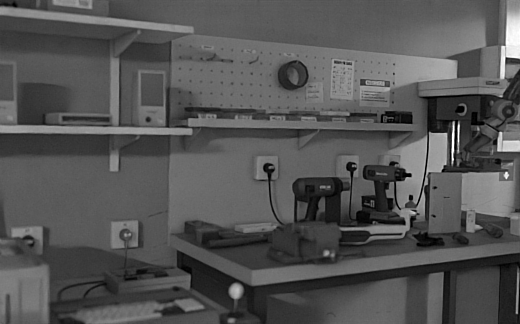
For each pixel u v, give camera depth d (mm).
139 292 1549
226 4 2129
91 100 1918
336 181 2207
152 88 1771
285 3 2245
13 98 1585
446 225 2126
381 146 2472
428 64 2574
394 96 2492
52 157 1869
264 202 2218
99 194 1945
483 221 2257
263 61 2186
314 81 2297
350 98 2383
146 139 2012
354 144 2405
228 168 2139
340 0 2365
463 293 2781
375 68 2437
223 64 2110
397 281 2582
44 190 1863
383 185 2176
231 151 2142
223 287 2179
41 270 1229
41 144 1851
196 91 2065
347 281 1733
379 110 2458
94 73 1918
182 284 1766
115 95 1939
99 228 1951
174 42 2018
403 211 2191
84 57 1901
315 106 2305
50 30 1765
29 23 1649
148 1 1992
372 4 2442
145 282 1711
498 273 2890
